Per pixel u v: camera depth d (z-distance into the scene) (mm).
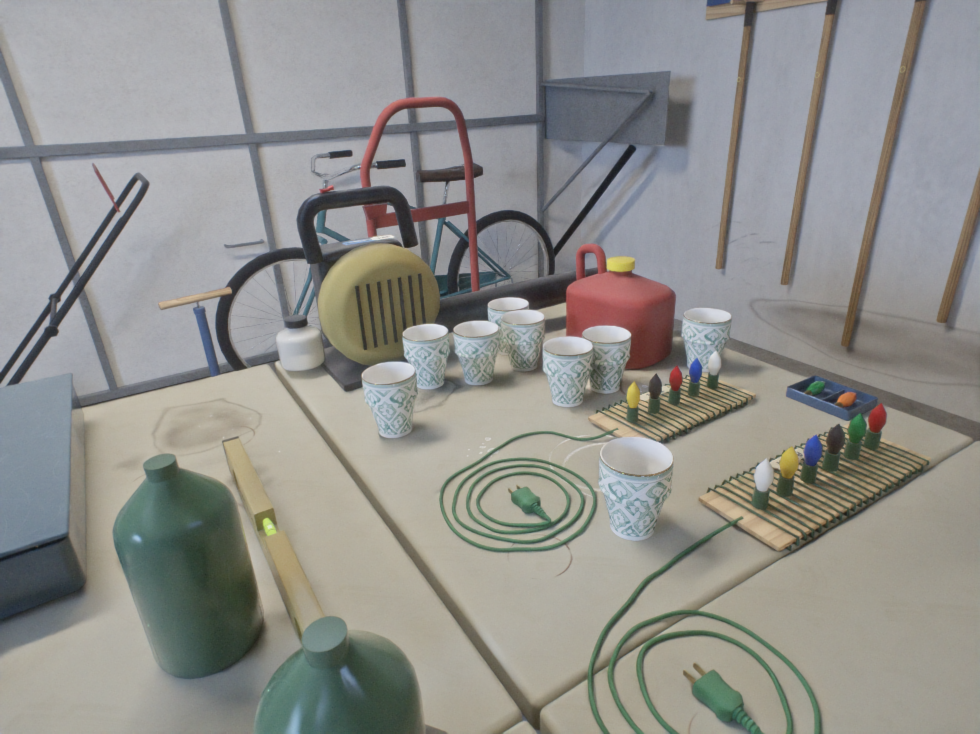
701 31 2896
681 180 3200
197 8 2530
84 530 741
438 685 548
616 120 3089
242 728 522
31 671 587
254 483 757
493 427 960
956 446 863
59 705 552
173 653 549
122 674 577
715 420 951
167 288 2799
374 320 1097
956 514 731
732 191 2959
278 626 618
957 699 521
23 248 2488
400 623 613
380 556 703
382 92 3016
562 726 509
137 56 2479
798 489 757
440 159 3287
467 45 3165
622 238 3677
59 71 2374
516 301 1231
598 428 943
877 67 2317
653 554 687
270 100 2772
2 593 626
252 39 2662
